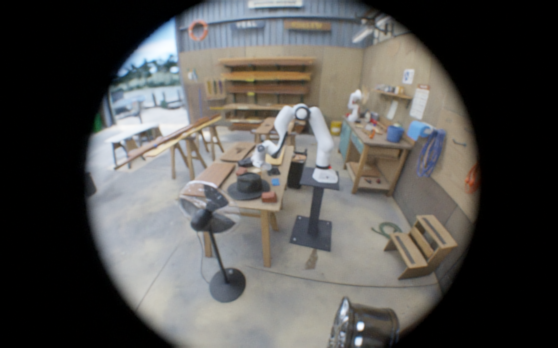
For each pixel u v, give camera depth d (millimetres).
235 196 1339
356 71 4514
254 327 1179
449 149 1451
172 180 2918
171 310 1225
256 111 5457
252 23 4246
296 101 5192
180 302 1292
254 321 1216
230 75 4809
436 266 1393
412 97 2135
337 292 1414
